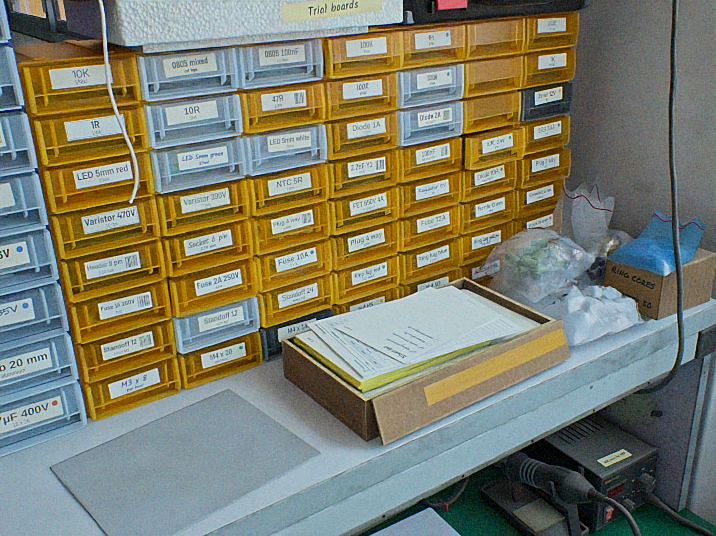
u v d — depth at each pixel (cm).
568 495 97.1
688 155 98.0
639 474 105.2
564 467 100.6
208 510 62.4
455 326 79.8
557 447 107.0
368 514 70.5
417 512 109.2
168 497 64.0
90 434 73.0
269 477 66.1
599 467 102.7
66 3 74.5
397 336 78.1
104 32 60.3
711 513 115.6
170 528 60.6
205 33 65.8
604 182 109.9
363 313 83.5
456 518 107.8
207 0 65.0
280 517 64.0
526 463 104.9
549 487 98.1
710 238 98.2
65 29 385.4
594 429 110.7
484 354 76.1
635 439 108.2
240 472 66.8
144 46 64.5
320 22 71.4
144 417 75.4
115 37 63.6
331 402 74.4
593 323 86.6
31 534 60.7
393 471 70.5
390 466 70.0
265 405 76.8
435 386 72.5
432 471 73.9
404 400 70.5
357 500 69.0
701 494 111.5
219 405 76.8
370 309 84.4
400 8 75.7
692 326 93.8
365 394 71.6
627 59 102.0
